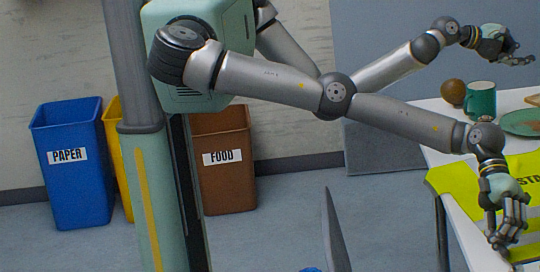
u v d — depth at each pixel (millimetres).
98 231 4110
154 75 2166
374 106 2159
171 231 2526
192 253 2627
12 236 4166
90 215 4131
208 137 3973
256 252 3775
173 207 2516
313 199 4142
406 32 4071
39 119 4162
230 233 3948
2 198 4450
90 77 4266
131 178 2488
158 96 2371
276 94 2161
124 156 2475
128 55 2379
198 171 4027
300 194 4202
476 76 4130
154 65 2161
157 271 2570
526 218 2040
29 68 4250
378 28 4068
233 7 2359
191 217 2624
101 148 4127
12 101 4301
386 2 4030
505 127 2648
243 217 4066
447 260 3056
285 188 4276
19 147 4375
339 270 2084
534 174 2397
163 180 2478
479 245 2117
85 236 4081
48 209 4375
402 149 4250
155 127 2426
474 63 4111
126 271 3762
